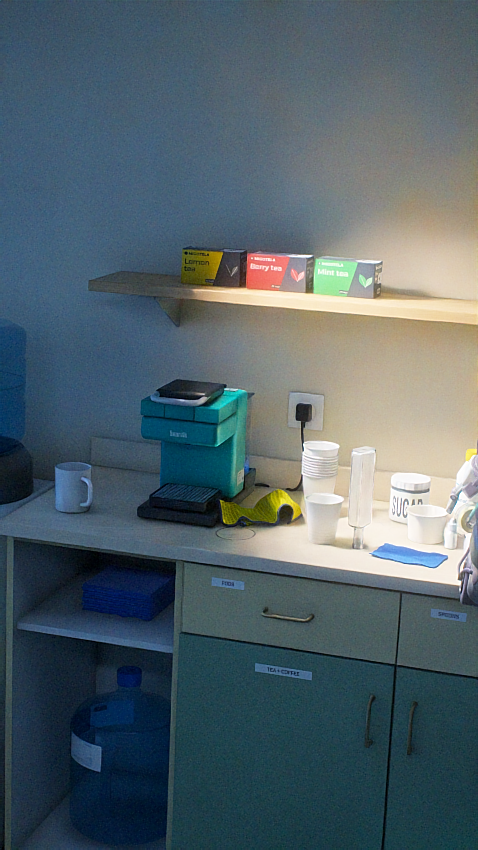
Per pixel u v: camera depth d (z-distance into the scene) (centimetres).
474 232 320.6
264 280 323.8
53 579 336.2
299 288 322.0
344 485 339.4
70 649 350.9
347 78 321.8
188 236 340.0
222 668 302.3
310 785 302.0
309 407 336.4
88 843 336.8
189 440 308.7
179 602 304.3
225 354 343.3
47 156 346.1
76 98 341.0
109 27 335.2
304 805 303.3
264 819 306.7
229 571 297.4
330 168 327.0
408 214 324.0
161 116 335.9
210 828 310.9
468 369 327.2
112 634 314.2
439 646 287.5
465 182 319.0
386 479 336.2
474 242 321.0
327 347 335.7
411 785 295.4
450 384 329.1
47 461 362.6
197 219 338.5
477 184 318.3
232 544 301.0
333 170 326.9
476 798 291.8
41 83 342.8
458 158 318.3
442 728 290.9
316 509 301.3
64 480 315.3
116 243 345.5
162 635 314.9
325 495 307.8
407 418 333.6
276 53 325.2
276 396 341.7
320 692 297.0
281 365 339.8
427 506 313.1
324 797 301.6
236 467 322.4
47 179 347.3
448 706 289.6
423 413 332.3
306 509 325.1
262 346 340.2
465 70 314.1
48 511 318.0
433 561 294.6
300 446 342.5
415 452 334.7
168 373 348.4
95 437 356.1
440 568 291.7
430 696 290.2
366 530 314.7
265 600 296.4
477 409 328.5
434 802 294.7
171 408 308.3
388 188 324.1
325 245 330.9
